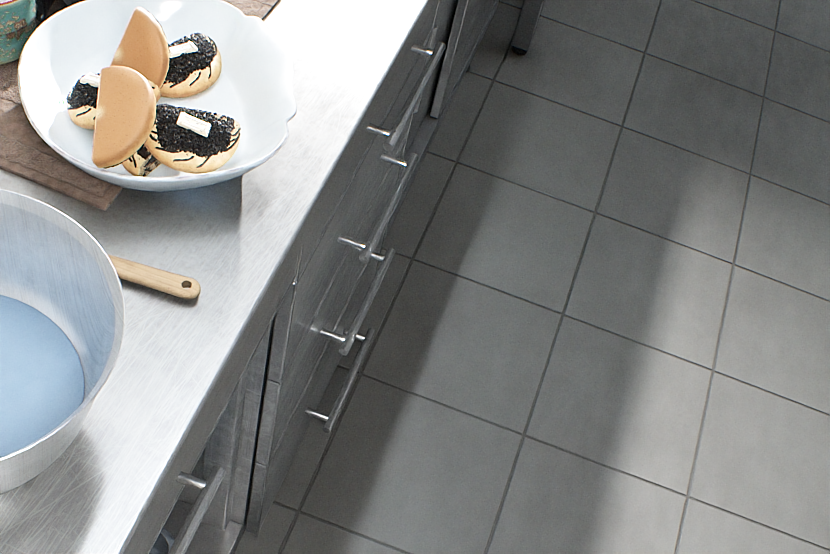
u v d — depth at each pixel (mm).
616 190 2454
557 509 1967
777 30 2923
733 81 2757
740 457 2094
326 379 1798
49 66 1029
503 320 2191
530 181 2426
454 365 2110
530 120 2541
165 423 860
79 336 848
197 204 992
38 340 849
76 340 850
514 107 2558
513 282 2251
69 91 1033
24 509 801
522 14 2584
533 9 2565
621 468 2037
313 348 1545
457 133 2477
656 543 1959
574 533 1945
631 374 2165
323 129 1071
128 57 999
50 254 837
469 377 2100
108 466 832
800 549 1998
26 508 802
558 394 2110
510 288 2241
